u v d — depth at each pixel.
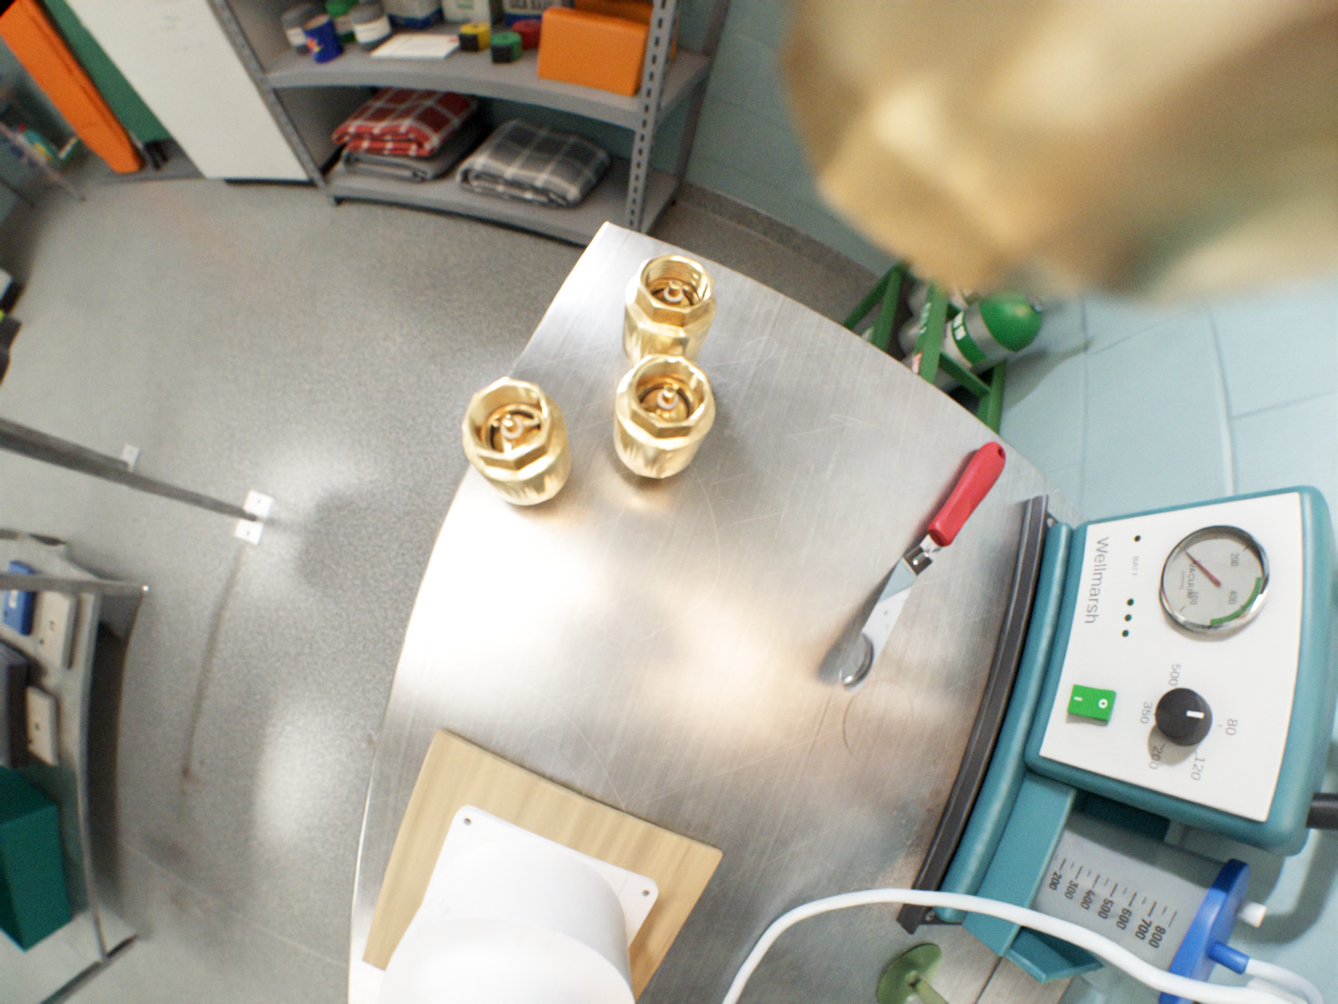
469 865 0.194
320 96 0.517
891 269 0.793
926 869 0.292
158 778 0.799
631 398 0.168
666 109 0.574
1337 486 0.142
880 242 1.013
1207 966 0.125
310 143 0.616
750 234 1.140
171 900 0.798
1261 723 0.115
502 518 0.222
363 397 0.926
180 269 0.671
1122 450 0.383
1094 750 0.207
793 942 0.277
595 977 0.162
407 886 0.210
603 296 0.225
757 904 0.269
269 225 0.755
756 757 0.262
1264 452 0.210
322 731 0.952
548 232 0.943
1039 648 0.276
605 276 0.224
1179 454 0.306
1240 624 0.134
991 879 0.261
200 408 0.781
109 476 0.396
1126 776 0.182
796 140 0.763
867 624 0.254
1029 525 0.299
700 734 0.253
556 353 0.222
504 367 1.013
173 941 0.789
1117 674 0.206
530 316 1.016
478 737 0.225
